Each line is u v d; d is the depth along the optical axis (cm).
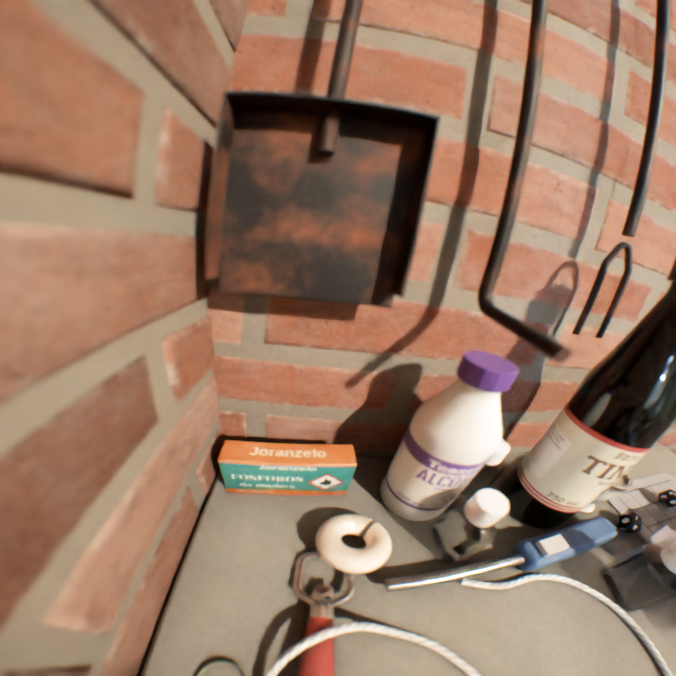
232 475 18.3
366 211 13.5
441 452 15.0
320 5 8.9
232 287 15.1
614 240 16.5
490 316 14.3
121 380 9.4
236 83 11.4
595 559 13.2
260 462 17.9
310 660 7.3
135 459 10.4
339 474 19.3
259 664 7.4
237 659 7.5
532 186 14.8
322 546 14.2
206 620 9.3
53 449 5.8
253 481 18.9
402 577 12.8
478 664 7.4
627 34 8.2
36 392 5.5
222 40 8.8
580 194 14.9
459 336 20.1
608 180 14.4
